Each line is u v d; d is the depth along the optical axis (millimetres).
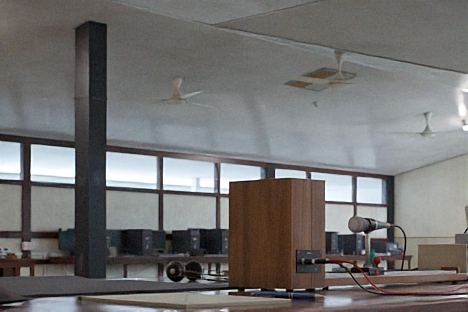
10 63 8720
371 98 11685
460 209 15900
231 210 1945
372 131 13367
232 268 1942
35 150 13061
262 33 8560
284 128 12484
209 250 13089
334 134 13210
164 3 7772
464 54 8398
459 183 15915
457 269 2432
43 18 7833
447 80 10546
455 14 7588
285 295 1598
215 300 1427
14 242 10970
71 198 11575
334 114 12166
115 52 8843
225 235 12975
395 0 7482
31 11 7661
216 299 1455
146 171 16571
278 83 10524
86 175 8029
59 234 11214
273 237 1867
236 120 11756
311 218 1884
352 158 14921
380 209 16518
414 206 16511
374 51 8621
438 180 16188
